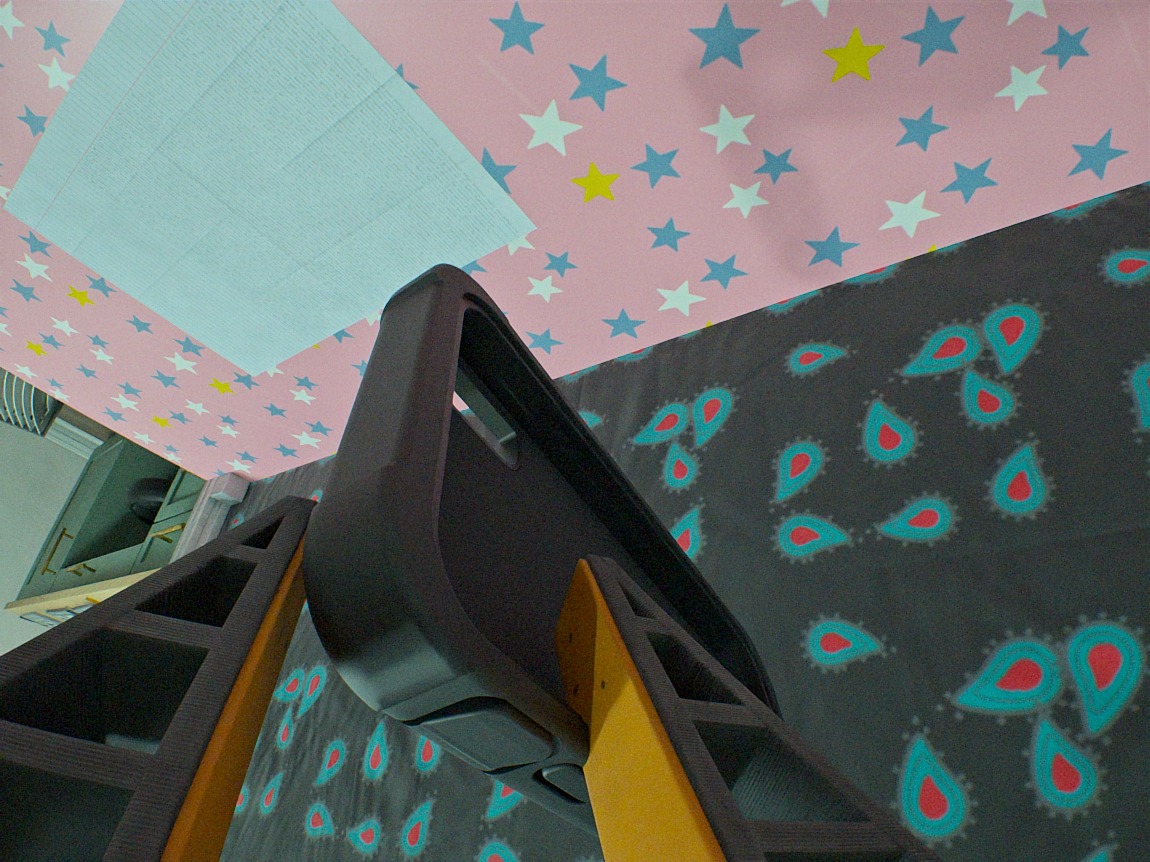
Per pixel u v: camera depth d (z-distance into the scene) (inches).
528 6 14.04
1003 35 12.77
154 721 1.98
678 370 21.72
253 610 2.19
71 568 64.84
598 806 2.53
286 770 22.99
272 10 14.67
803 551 15.77
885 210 17.15
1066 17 12.08
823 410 17.52
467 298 4.45
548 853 15.45
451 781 18.39
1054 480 13.00
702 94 15.26
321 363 27.06
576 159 17.29
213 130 17.82
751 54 14.25
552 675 3.66
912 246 17.98
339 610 2.29
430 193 18.88
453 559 3.33
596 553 5.39
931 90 14.17
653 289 20.91
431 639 2.21
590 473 5.70
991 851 10.33
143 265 23.19
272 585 2.37
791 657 14.58
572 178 17.81
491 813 17.03
